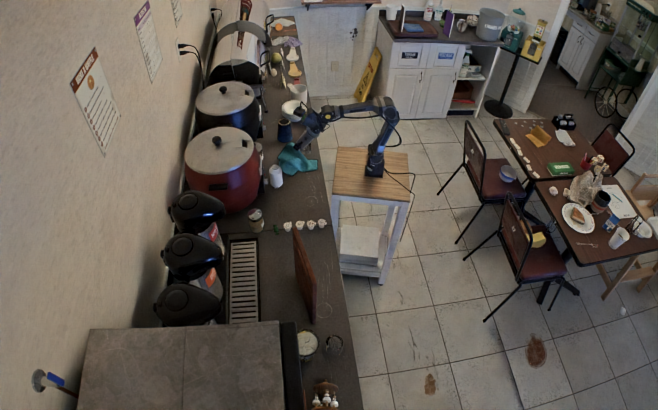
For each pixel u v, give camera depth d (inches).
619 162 91.32
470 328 89.11
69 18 28.89
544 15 119.48
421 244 106.05
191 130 77.66
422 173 124.69
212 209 47.88
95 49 34.41
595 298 92.57
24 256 22.64
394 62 122.93
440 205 115.55
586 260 67.41
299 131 82.04
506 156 131.35
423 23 122.35
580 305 91.48
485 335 87.68
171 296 38.62
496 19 111.02
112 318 35.72
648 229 70.58
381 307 93.56
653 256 101.01
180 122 70.14
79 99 31.57
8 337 19.60
